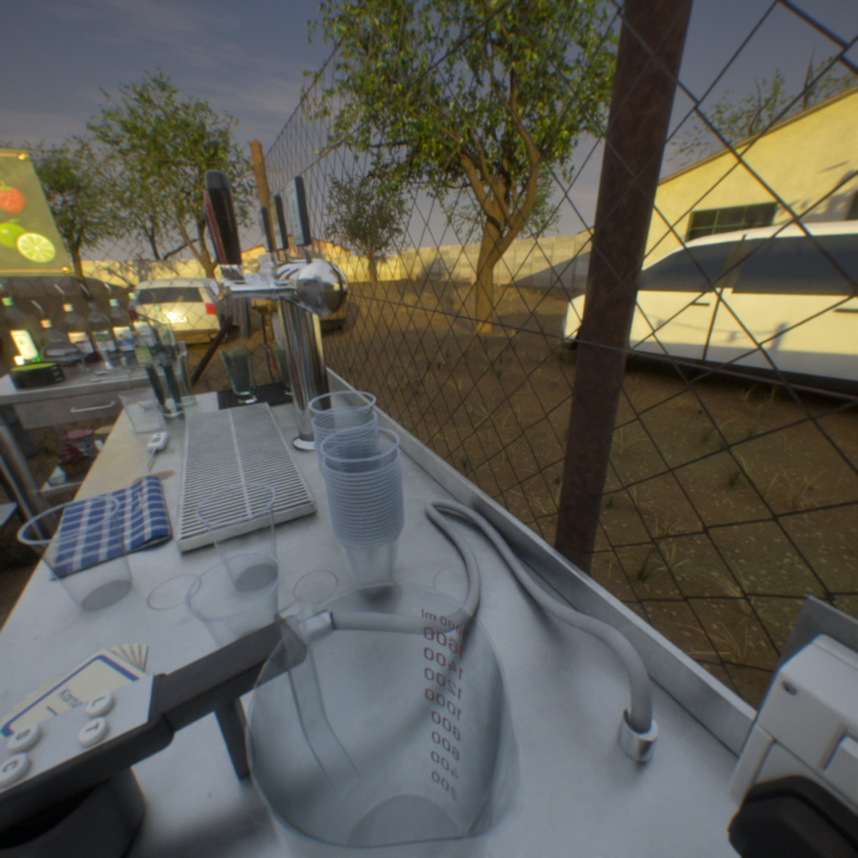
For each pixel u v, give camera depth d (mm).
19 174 1770
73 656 464
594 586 464
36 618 516
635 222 435
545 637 461
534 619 484
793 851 187
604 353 493
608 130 426
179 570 584
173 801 337
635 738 343
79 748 271
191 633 484
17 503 1899
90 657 450
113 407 1683
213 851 308
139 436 1050
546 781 339
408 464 857
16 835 293
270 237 865
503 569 562
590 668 426
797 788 197
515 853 300
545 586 531
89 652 467
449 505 681
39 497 1688
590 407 524
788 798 197
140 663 448
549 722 379
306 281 621
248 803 333
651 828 312
